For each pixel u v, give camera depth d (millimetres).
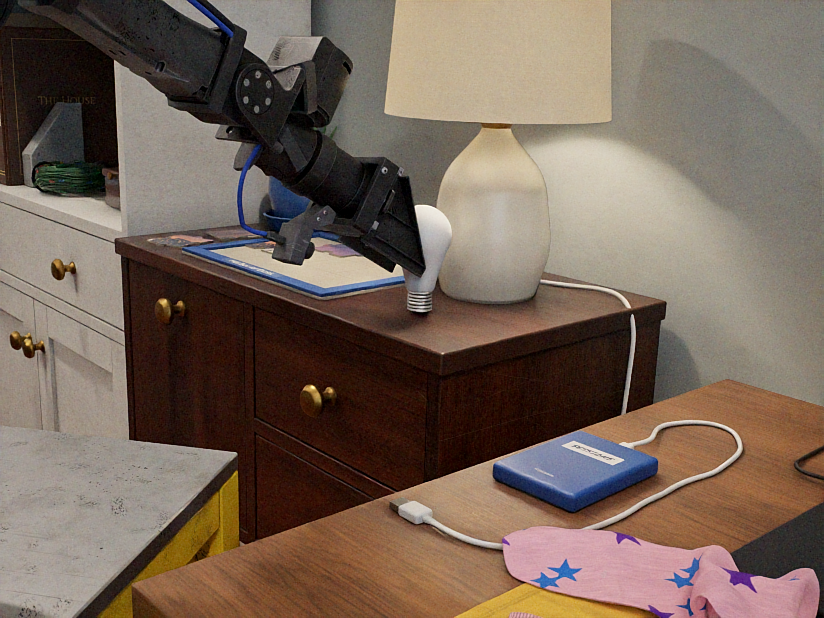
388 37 1409
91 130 1879
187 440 1293
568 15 939
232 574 618
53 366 1697
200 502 769
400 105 996
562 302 1073
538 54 934
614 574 618
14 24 1823
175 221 1429
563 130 1194
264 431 1140
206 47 781
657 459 780
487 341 920
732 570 572
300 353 1062
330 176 903
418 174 1403
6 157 1790
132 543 682
